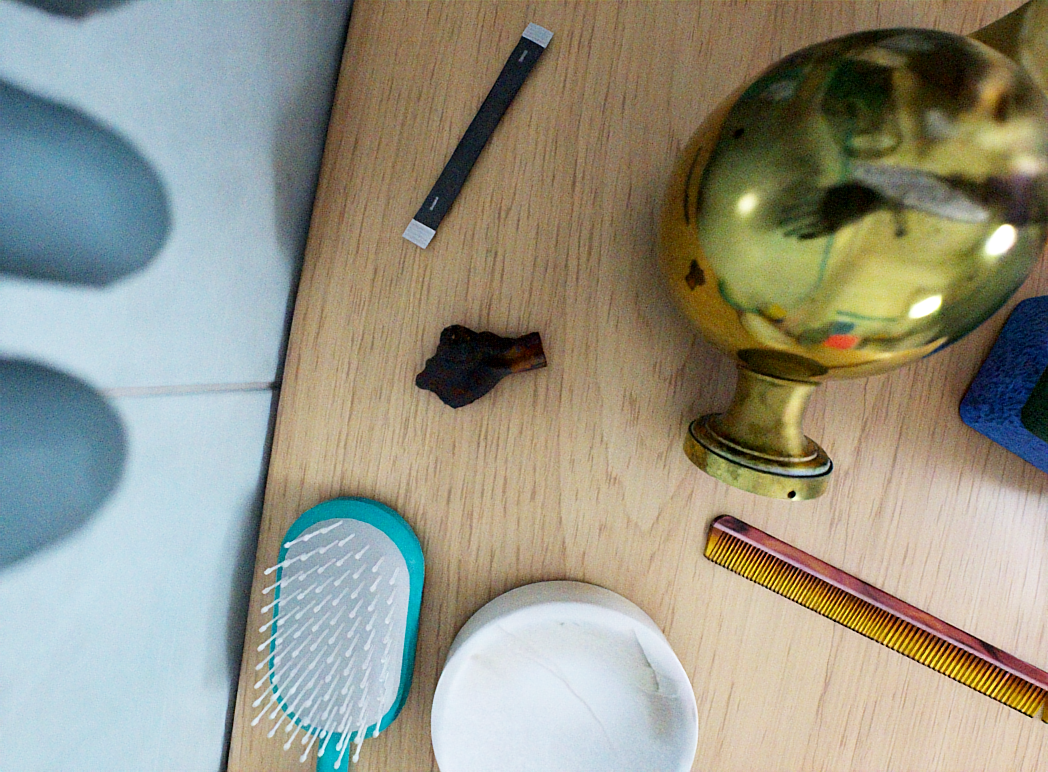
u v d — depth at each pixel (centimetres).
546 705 17.4
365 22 18.1
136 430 12.1
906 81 8.2
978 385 17.1
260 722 18.7
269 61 14.6
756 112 9.9
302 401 18.4
